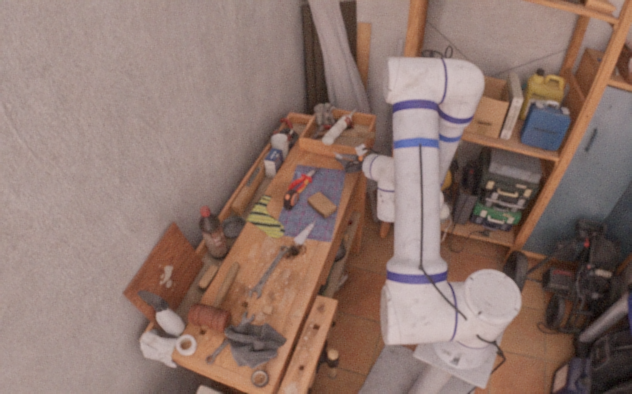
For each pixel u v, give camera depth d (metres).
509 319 0.828
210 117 1.305
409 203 0.890
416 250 0.884
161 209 1.146
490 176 1.904
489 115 1.644
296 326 1.133
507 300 0.860
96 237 0.885
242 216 1.521
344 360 1.882
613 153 1.597
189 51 1.093
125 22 0.807
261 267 1.290
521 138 1.669
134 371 1.129
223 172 1.492
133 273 1.059
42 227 0.715
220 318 1.078
